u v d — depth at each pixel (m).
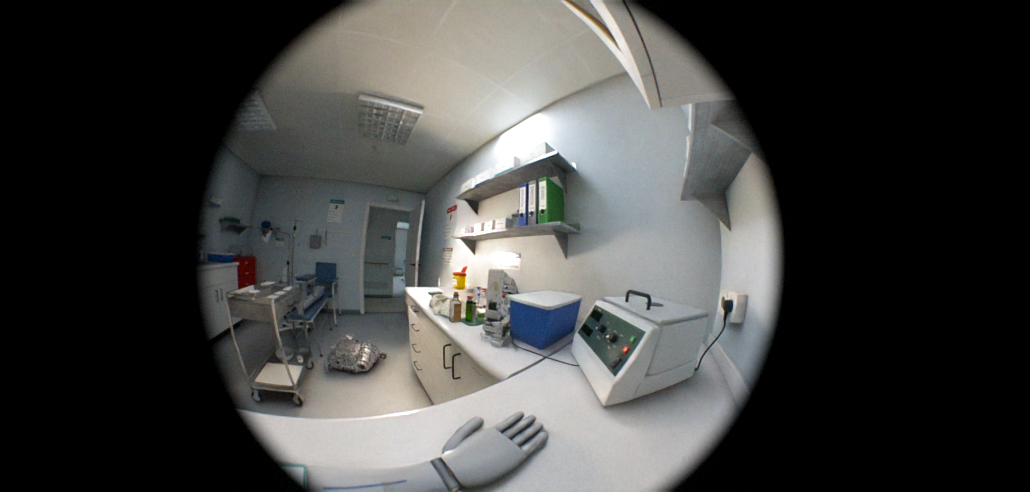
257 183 1.022
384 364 1.417
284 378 0.466
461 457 0.124
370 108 0.923
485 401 0.282
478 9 0.258
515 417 0.219
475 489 0.086
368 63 0.476
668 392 0.182
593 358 0.329
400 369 1.414
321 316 1.963
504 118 1.246
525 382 0.352
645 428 0.127
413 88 0.831
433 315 0.814
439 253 2.404
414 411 0.222
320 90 0.496
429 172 2.403
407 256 3.053
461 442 0.154
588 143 0.793
